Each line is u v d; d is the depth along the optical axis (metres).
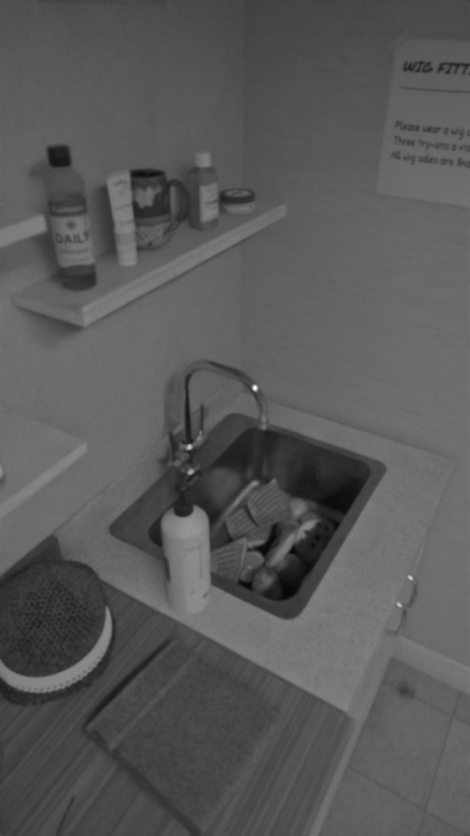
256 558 1.390
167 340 1.321
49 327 0.996
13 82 0.801
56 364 1.037
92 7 0.876
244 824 0.804
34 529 1.120
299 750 0.884
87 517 1.224
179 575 1.017
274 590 1.301
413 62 1.091
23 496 0.777
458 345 1.323
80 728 0.910
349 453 1.473
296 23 1.161
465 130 1.102
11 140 0.825
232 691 0.926
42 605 0.892
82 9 0.862
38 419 1.040
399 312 1.356
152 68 1.023
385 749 1.732
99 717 0.893
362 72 1.145
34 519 1.111
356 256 1.342
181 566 1.002
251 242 1.466
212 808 0.792
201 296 1.390
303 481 1.583
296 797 0.832
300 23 1.158
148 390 1.315
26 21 0.791
